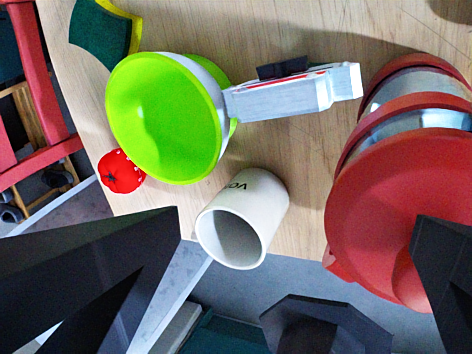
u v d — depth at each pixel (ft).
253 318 5.984
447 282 0.182
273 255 4.923
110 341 0.177
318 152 1.106
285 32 0.959
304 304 1.480
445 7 0.727
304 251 1.360
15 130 5.850
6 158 1.931
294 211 1.277
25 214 4.832
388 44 0.851
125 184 1.412
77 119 1.578
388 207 0.428
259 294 5.549
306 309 1.491
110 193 1.767
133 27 1.117
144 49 1.205
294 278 4.973
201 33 1.076
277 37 0.976
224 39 1.052
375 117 0.527
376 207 0.437
